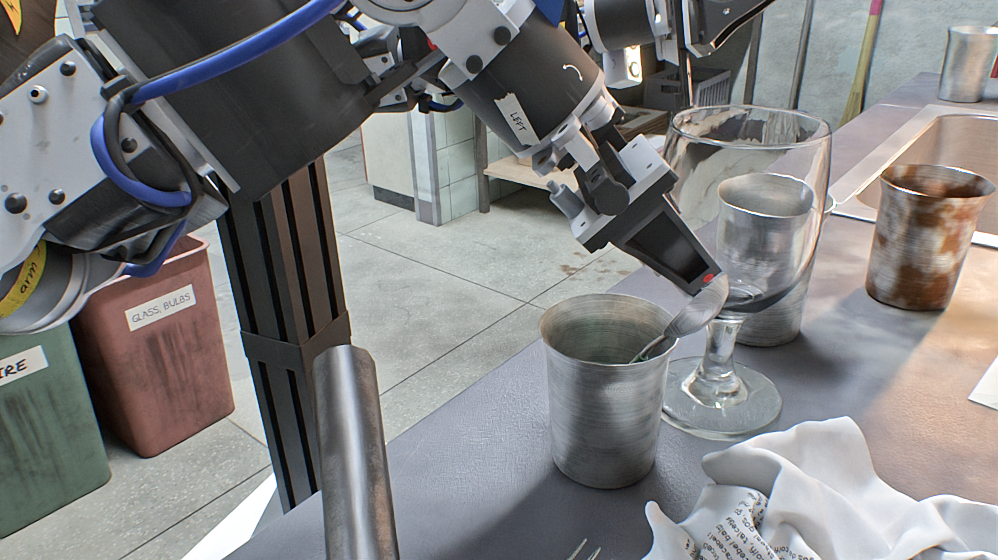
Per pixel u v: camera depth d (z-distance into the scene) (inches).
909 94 41.75
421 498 13.96
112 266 12.49
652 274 22.21
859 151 32.51
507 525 13.27
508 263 98.70
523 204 118.55
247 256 20.83
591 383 12.77
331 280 22.52
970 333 18.63
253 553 12.87
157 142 10.80
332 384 9.86
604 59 25.42
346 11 23.67
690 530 12.73
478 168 112.36
